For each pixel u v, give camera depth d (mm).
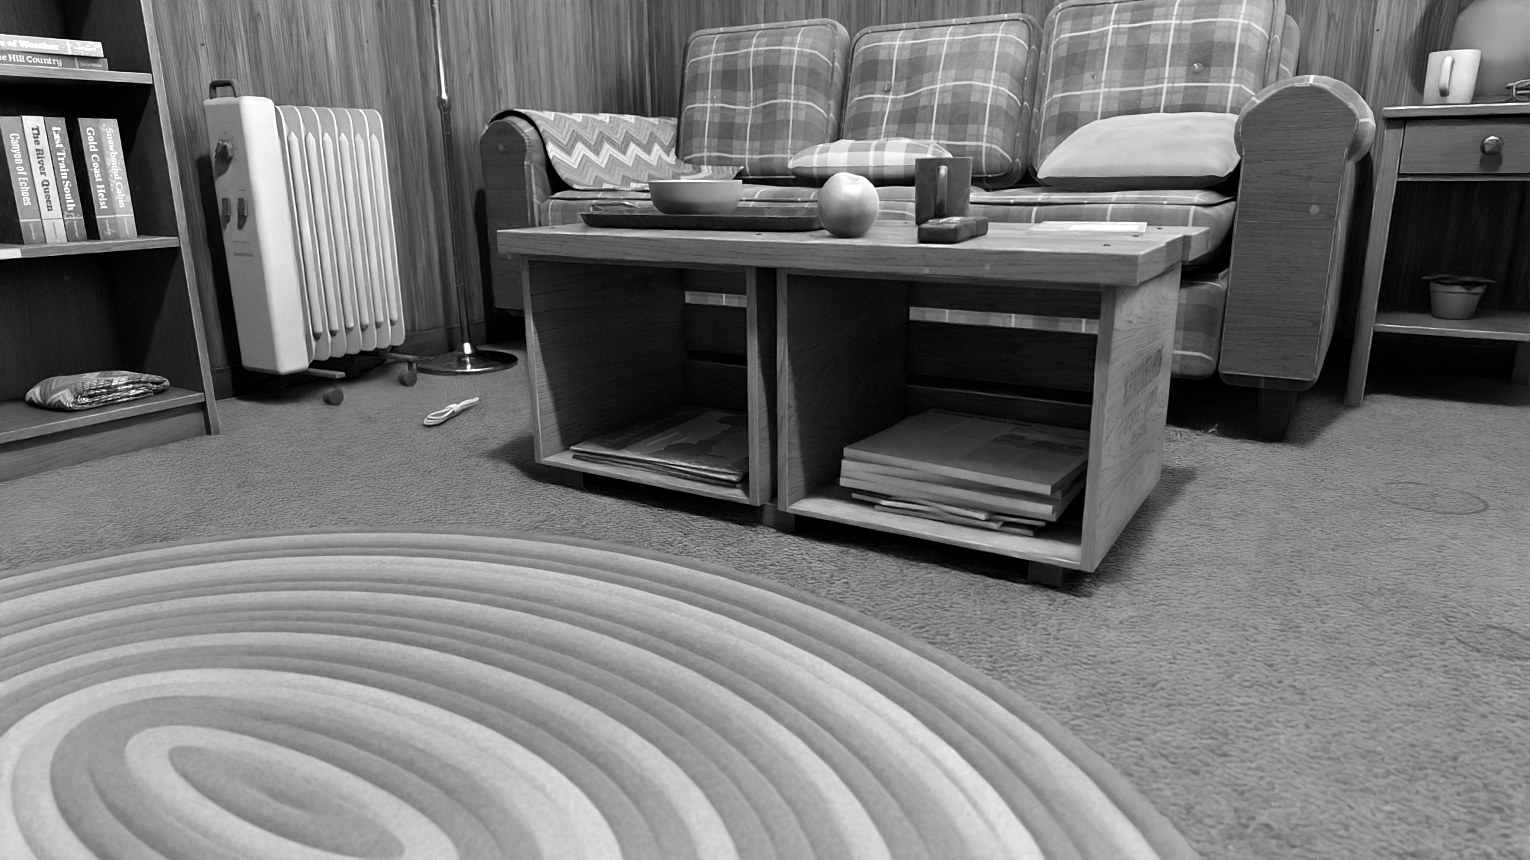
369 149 2164
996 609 1117
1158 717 897
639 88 3254
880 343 1517
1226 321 1680
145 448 1800
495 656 1011
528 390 2234
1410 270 2287
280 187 1984
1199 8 2130
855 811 763
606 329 1651
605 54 3095
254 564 1255
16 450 1626
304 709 921
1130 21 2203
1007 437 1384
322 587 1184
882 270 1155
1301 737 864
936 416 1502
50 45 1611
